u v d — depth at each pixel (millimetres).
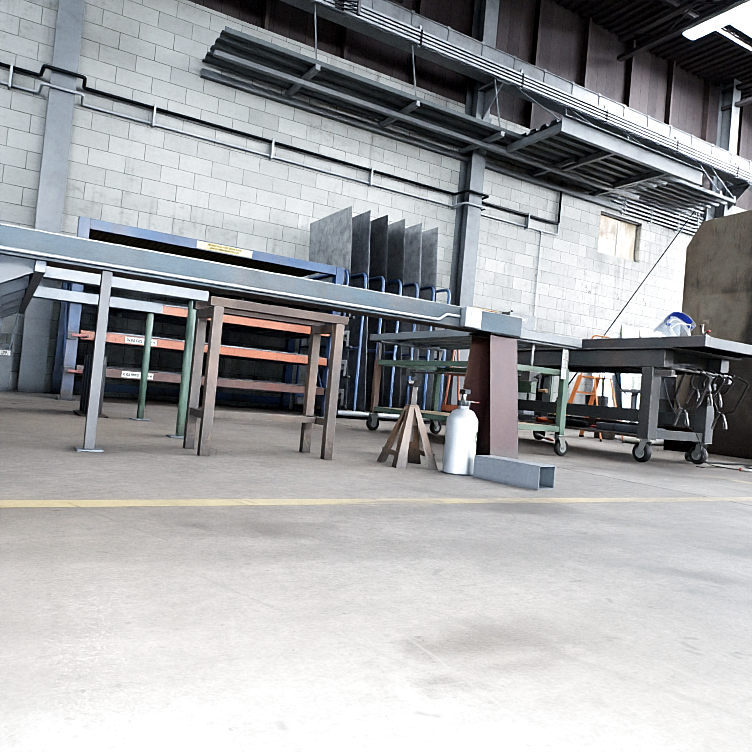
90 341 7349
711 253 7388
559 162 10233
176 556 1249
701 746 704
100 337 2681
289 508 1832
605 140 9148
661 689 842
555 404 5673
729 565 1616
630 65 12125
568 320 11373
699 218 13054
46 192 7017
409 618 1023
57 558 1167
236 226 8379
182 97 8008
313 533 1550
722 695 841
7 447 2550
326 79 8290
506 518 1989
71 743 603
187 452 2923
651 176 10267
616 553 1635
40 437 2982
